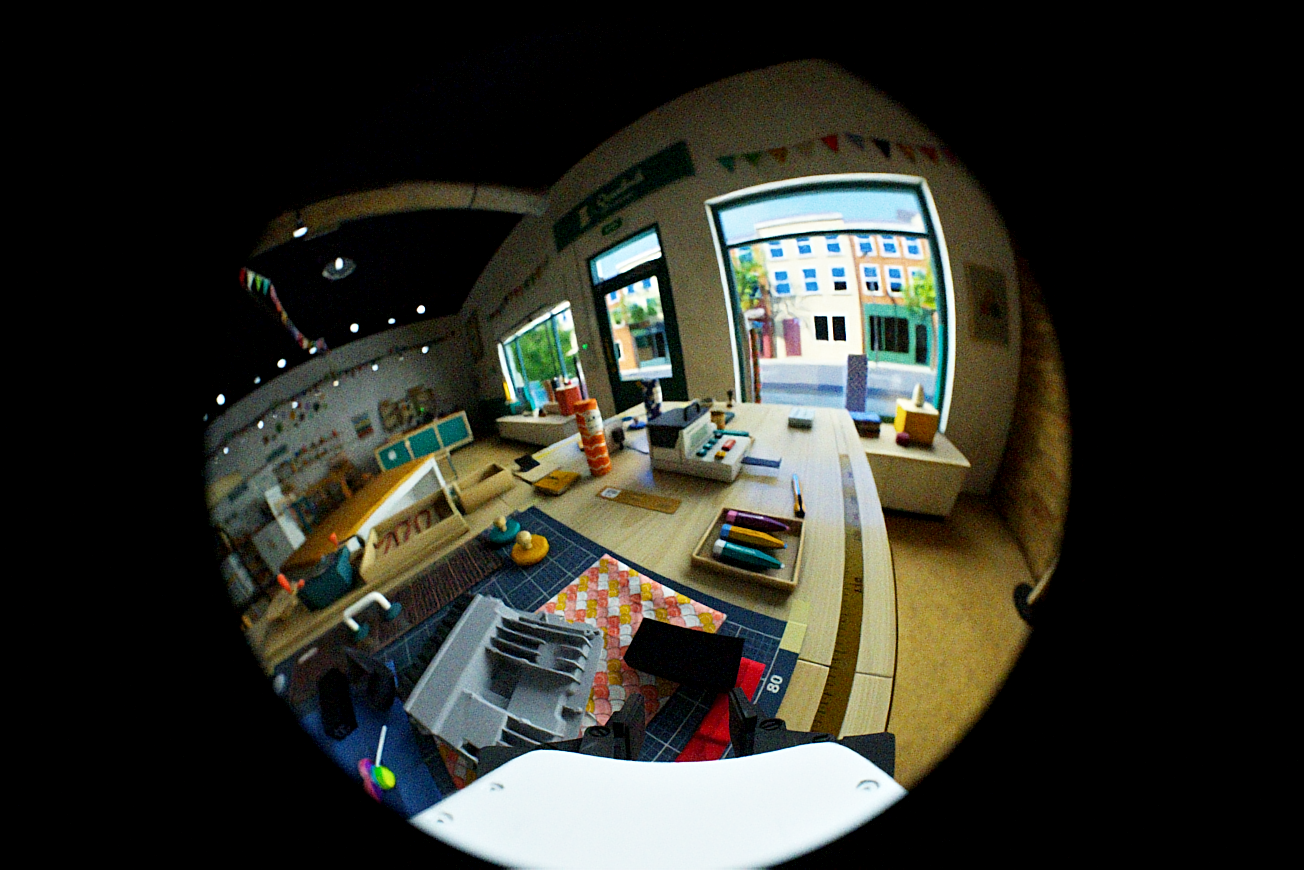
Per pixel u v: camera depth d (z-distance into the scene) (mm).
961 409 796
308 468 2826
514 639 218
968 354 624
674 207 1623
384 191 569
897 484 1052
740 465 525
